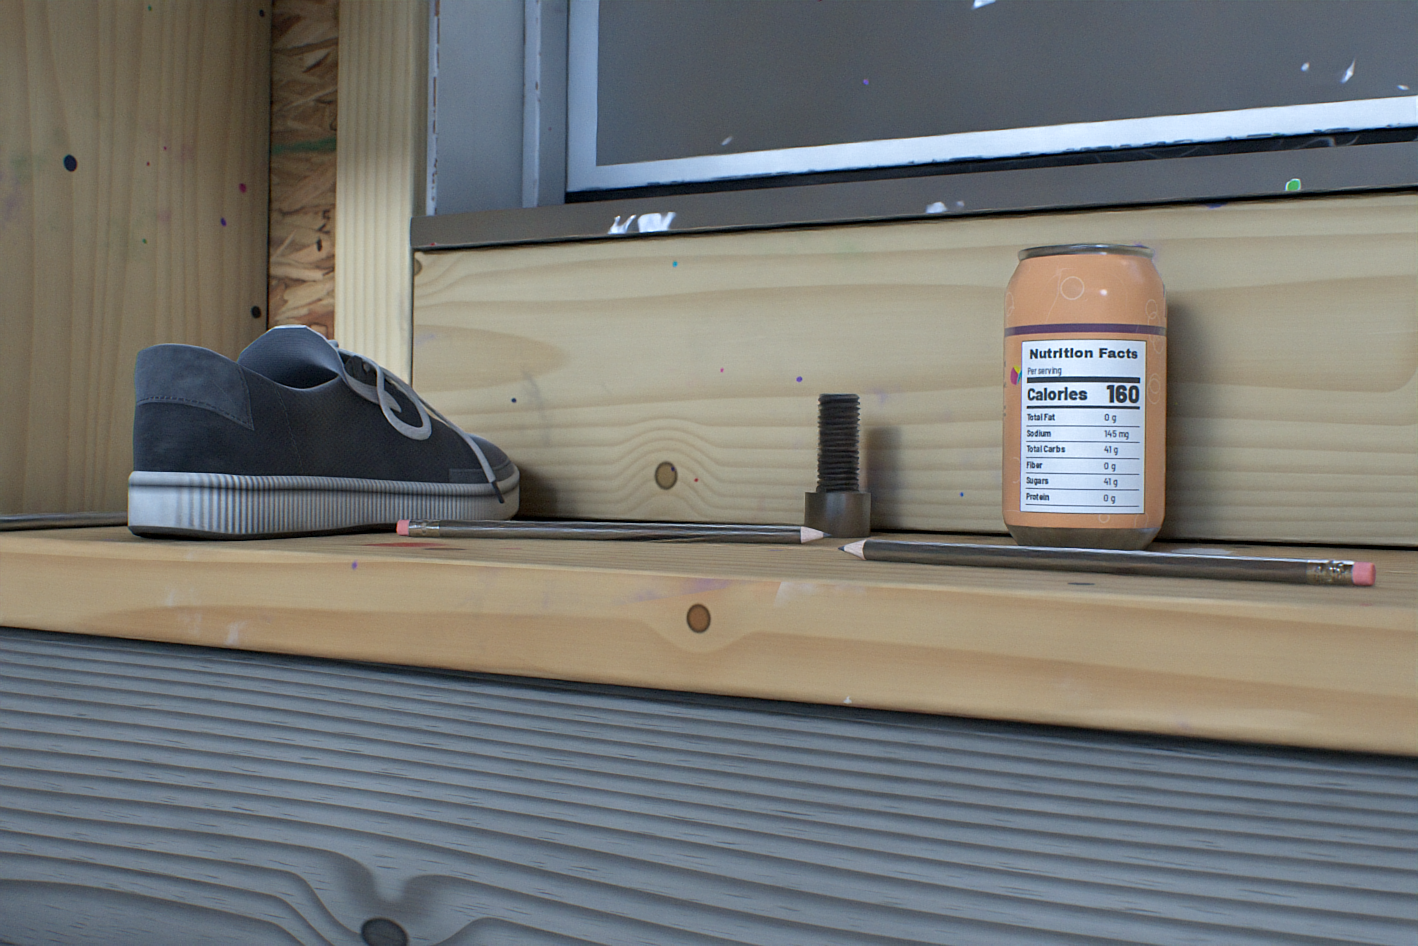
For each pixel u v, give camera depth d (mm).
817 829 515
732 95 975
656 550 627
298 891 620
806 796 517
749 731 527
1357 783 437
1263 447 701
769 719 523
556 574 537
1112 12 864
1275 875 447
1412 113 792
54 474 864
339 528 707
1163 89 850
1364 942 436
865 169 938
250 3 984
